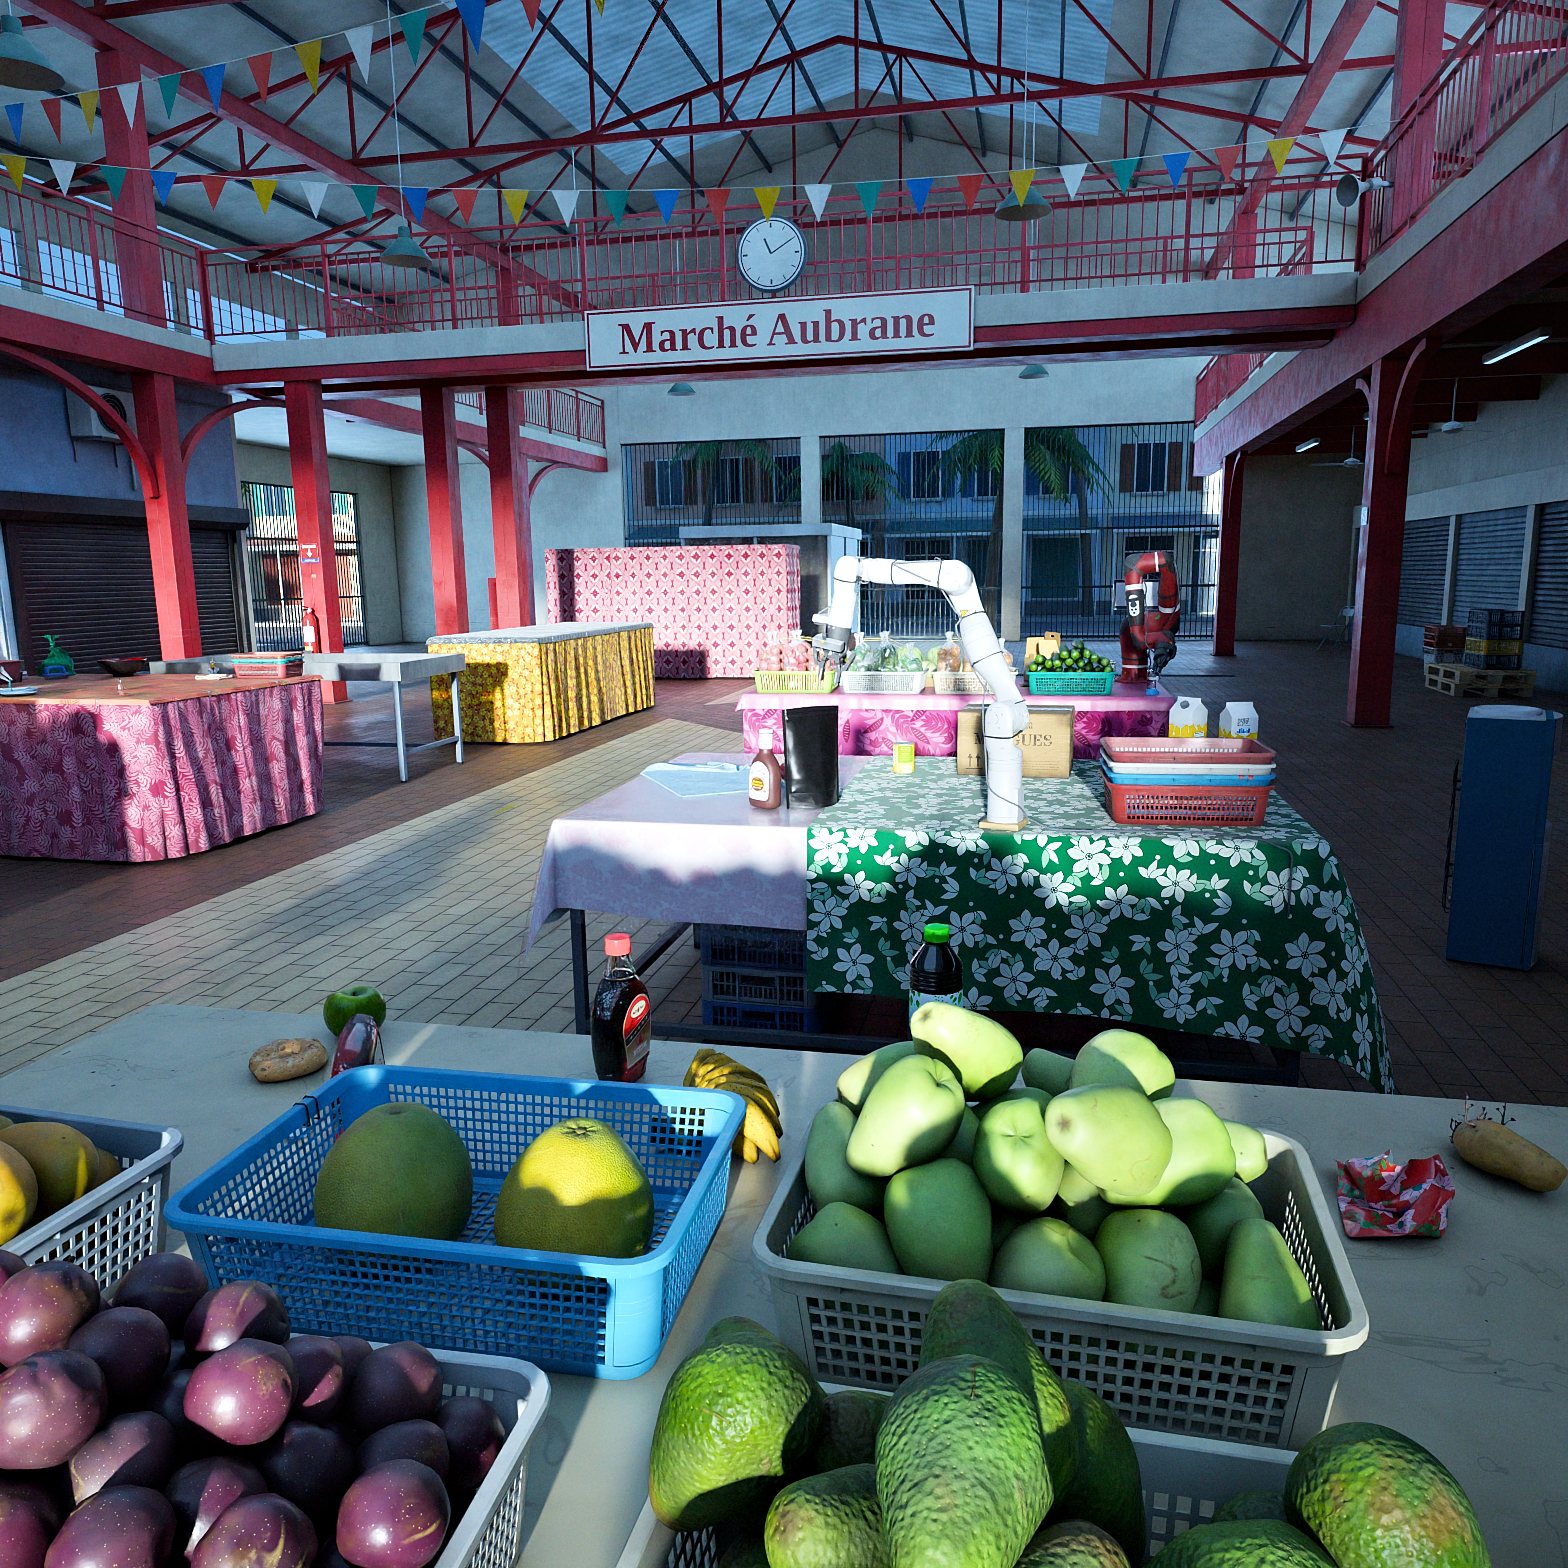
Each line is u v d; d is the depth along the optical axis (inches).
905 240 945.48
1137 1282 33.51
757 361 488.72
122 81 488.83
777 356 486.28
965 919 125.01
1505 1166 46.07
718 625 659.72
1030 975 124.51
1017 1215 36.94
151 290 507.41
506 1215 39.33
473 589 1080.21
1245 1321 31.24
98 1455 23.31
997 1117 35.00
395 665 334.89
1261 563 932.54
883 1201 37.69
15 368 486.24
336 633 565.21
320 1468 25.09
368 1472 24.14
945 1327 24.06
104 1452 23.36
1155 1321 31.44
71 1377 23.33
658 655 670.33
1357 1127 51.41
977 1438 19.48
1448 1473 21.17
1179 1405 34.52
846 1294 34.14
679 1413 23.26
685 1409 23.18
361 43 279.26
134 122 495.74
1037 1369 23.22
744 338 487.82
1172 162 392.25
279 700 280.58
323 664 339.75
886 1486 19.67
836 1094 45.19
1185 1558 20.43
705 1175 39.24
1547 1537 29.64
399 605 1097.77
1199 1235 36.29
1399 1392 34.92
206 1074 58.72
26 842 251.70
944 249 940.44
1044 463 957.90
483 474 1057.90
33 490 497.71
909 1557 18.29
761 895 130.40
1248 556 933.65
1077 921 122.45
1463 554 671.08
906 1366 35.45
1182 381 920.75
